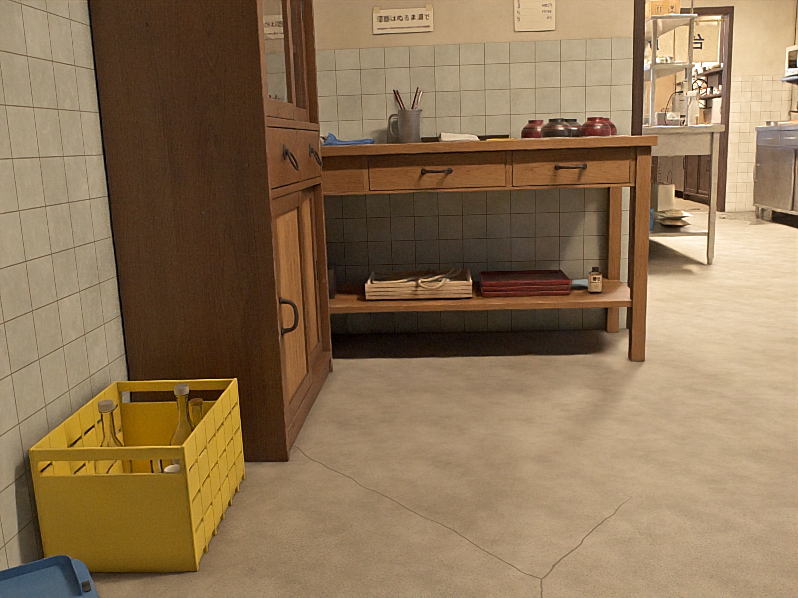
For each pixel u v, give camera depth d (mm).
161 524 1439
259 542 1560
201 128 1793
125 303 1894
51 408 1559
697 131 4497
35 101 1520
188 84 1774
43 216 1544
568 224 3111
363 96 3056
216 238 1846
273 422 1935
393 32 2998
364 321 3248
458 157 2615
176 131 1798
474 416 2234
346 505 1709
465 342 3060
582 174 2601
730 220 6976
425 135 3073
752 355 2739
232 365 1910
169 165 1816
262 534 1592
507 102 3027
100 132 1809
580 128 2747
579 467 1862
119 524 1441
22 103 1473
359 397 2439
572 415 2213
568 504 1675
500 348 2954
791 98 7447
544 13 2949
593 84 2992
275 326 1882
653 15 5130
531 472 1844
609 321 3118
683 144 4562
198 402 1739
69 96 1661
